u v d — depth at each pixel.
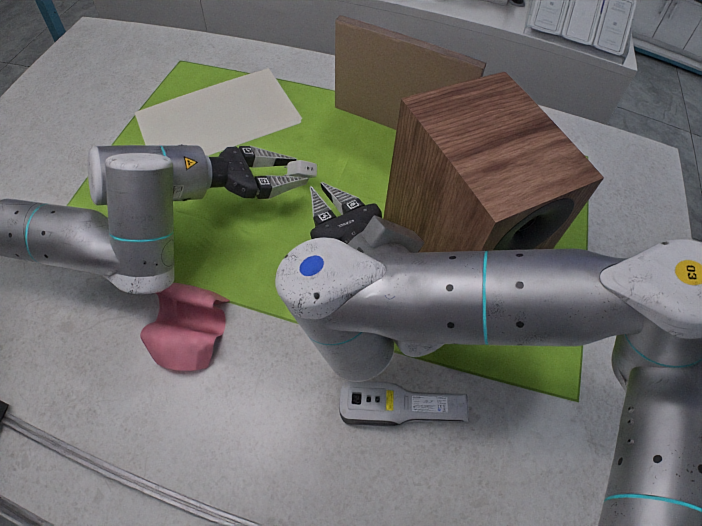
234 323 0.834
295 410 0.760
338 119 1.112
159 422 0.736
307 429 0.745
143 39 1.268
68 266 0.690
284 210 0.966
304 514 0.677
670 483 0.325
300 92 1.158
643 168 1.090
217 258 0.901
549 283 0.430
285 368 0.797
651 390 0.398
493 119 0.661
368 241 0.668
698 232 1.941
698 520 0.302
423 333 0.485
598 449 0.740
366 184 1.011
